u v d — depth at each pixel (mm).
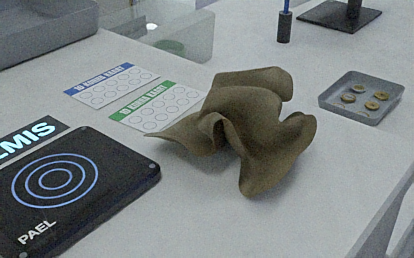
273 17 1071
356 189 357
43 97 474
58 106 459
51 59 547
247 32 998
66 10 643
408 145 405
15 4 675
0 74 516
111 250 308
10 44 512
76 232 308
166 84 494
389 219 399
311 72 844
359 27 1003
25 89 488
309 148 401
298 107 457
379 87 783
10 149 399
